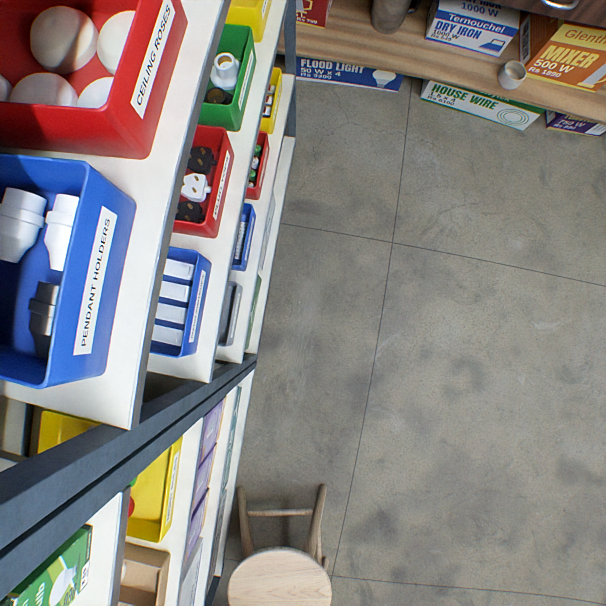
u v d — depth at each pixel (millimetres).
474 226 1554
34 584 234
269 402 1507
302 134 1581
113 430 315
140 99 294
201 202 661
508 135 1583
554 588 1446
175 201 349
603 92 1287
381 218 1556
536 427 1496
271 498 1481
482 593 1447
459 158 1575
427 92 1527
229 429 1010
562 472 1482
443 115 1588
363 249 1548
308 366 1517
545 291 1536
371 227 1554
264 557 1033
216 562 1365
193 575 901
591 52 1113
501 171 1571
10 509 173
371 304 1533
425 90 1517
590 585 1447
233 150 670
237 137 672
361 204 1560
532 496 1476
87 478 255
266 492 1482
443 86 1459
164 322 647
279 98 1054
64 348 254
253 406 1506
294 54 986
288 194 1563
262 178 1029
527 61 1229
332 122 1585
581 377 1510
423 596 1448
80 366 279
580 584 1447
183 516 627
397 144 1578
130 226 328
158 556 602
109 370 327
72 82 343
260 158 1057
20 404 603
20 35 348
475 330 1525
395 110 1589
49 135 300
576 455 1487
